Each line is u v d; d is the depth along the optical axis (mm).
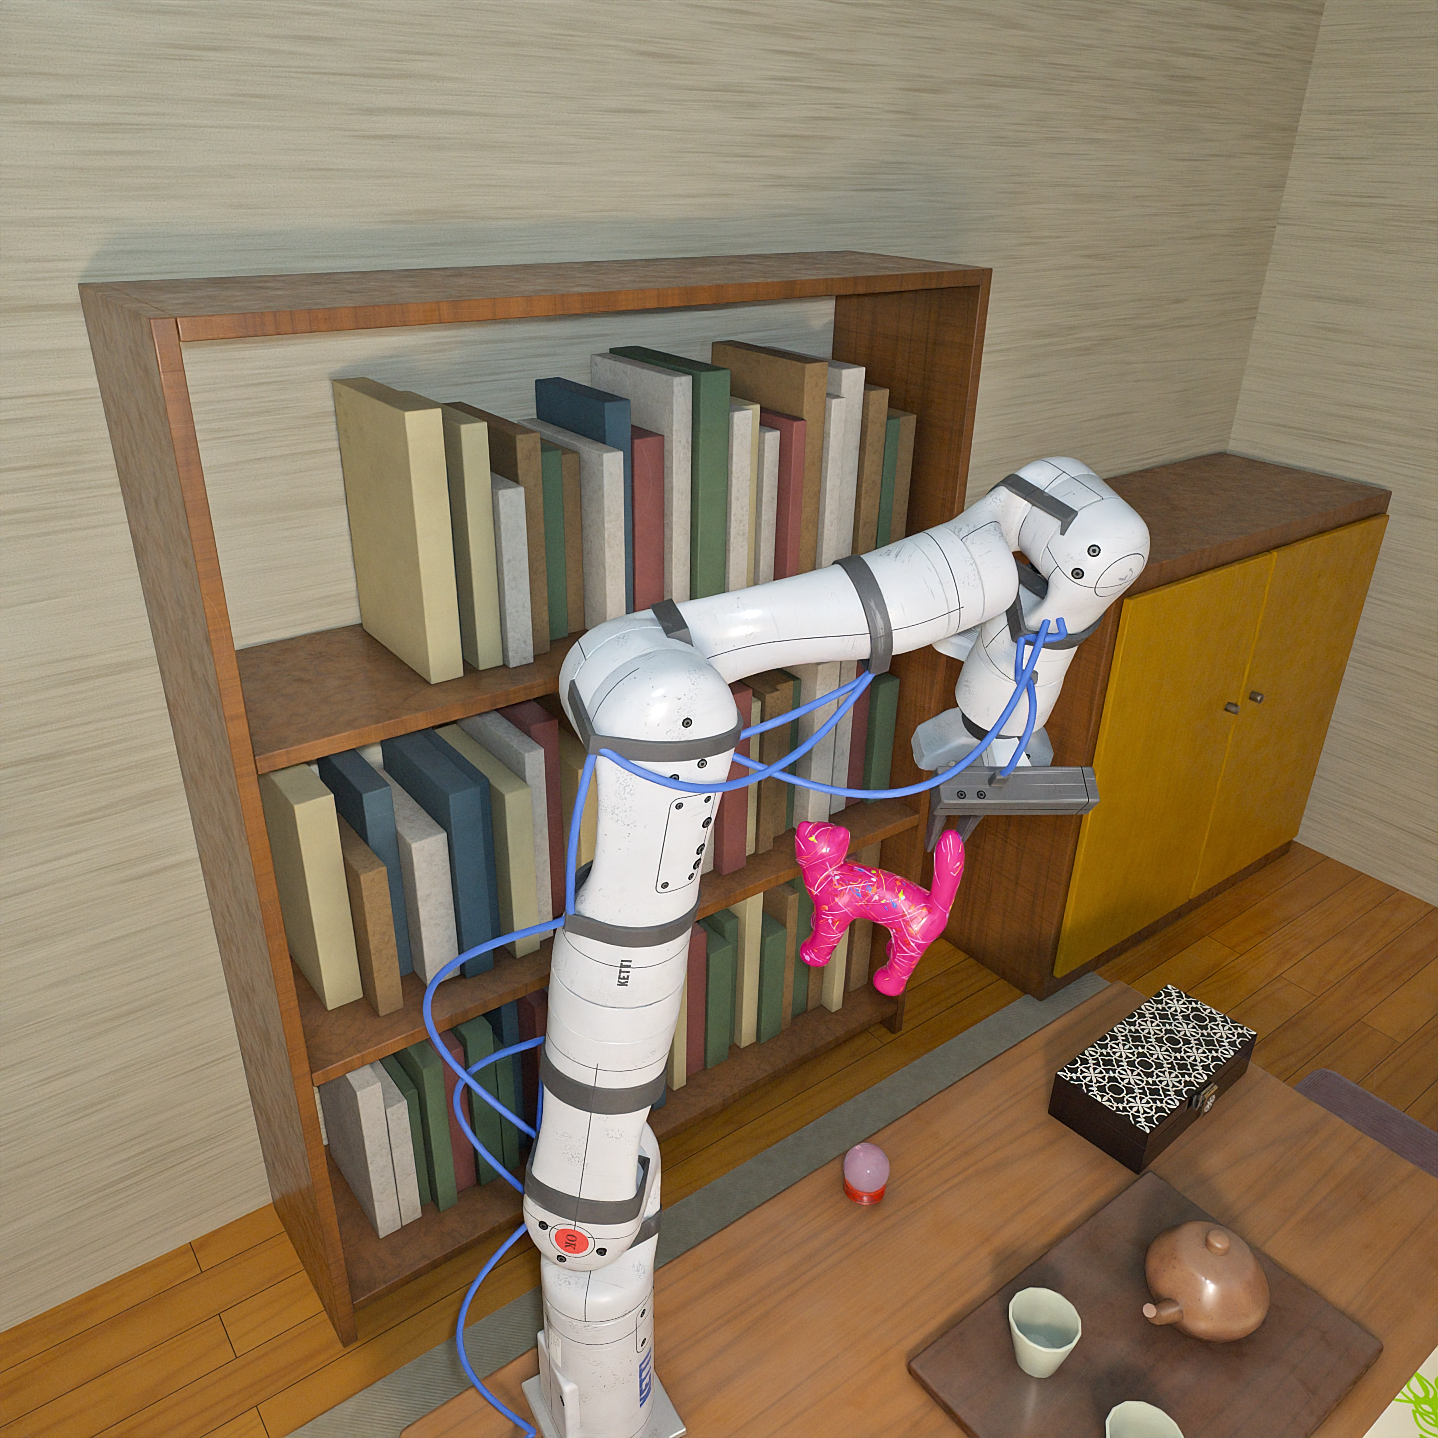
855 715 1748
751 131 1496
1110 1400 1037
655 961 739
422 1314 1511
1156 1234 1197
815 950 1129
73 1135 1434
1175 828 2123
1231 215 2196
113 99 1072
